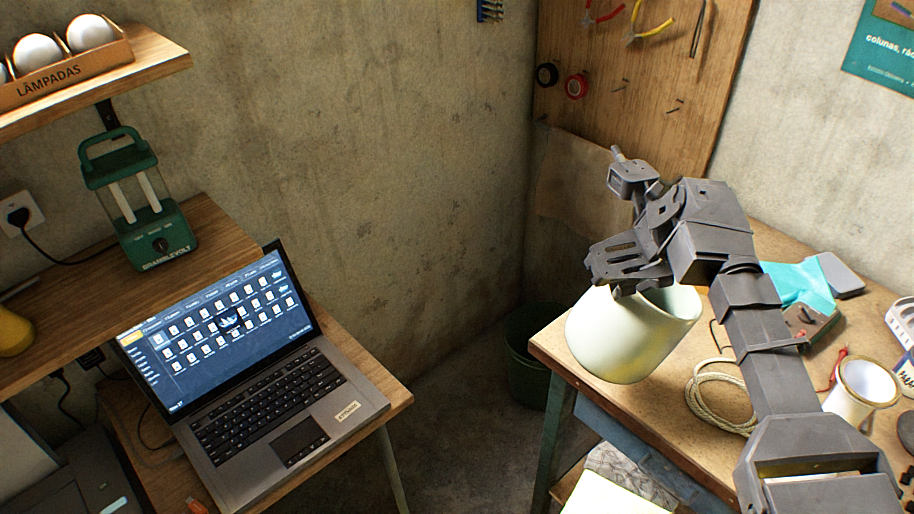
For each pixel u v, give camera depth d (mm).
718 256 435
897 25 784
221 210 970
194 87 897
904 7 758
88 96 592
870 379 615
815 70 934
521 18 1317
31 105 574
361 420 968
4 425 878
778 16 930
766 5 935
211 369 976
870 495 316
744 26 974
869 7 802
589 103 1364
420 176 1395
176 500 888
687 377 907
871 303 1010
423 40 1164
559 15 1281
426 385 1921
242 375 1022
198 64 879
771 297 417
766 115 1056
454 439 1771
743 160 1150
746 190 1183
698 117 1158
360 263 1423
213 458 923
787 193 1111
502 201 1697
